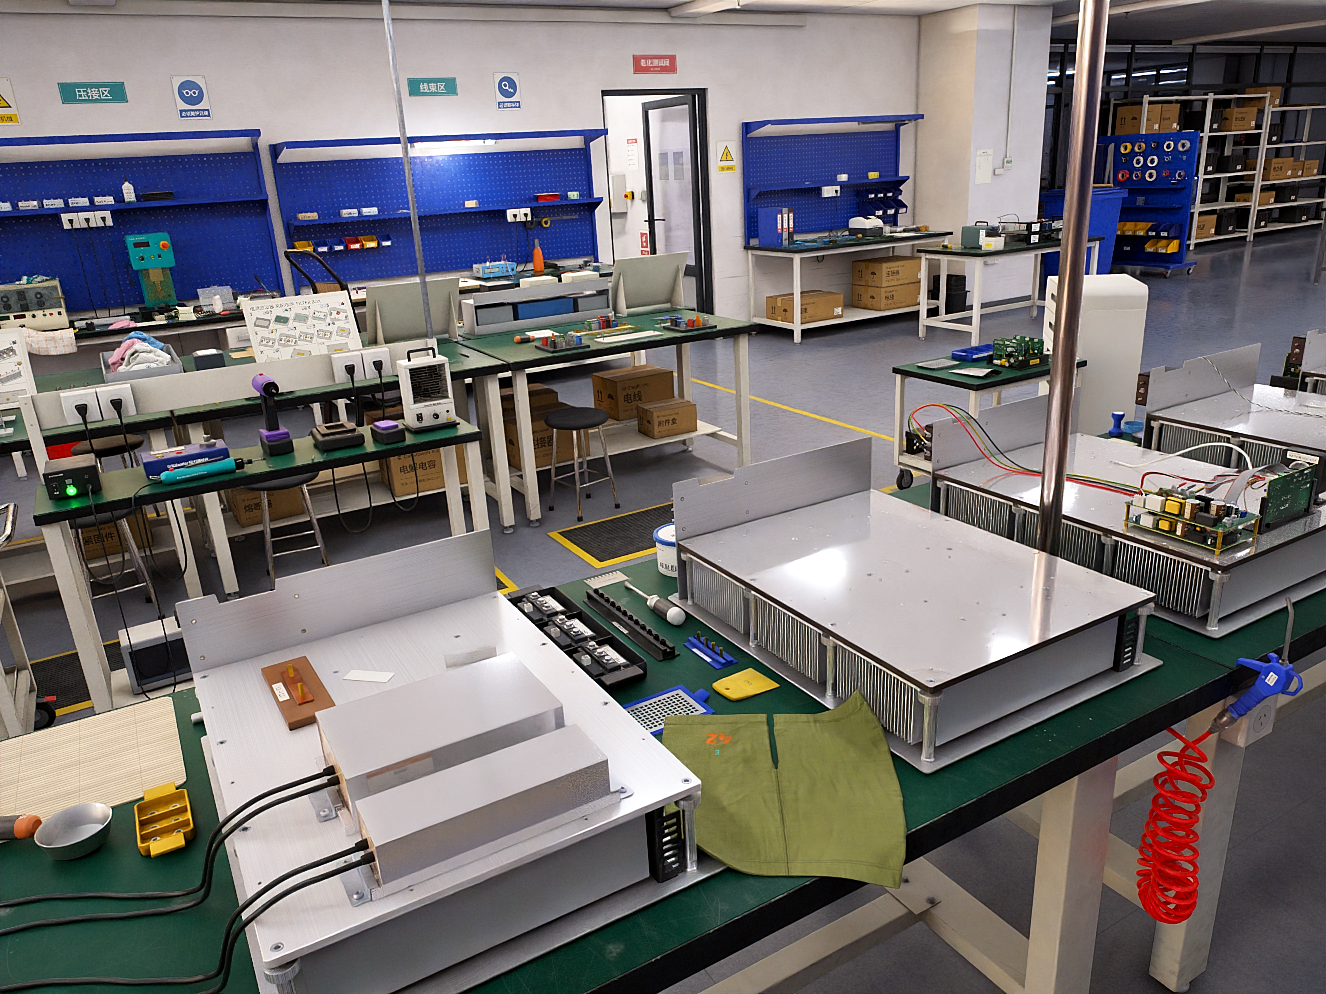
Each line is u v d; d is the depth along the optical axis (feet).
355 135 22.004
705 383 23.065
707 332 14.963
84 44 19.052
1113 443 6.840
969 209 29.067
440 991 3.059
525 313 16.148
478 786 3.116
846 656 4.405
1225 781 5.511
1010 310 30.532
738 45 26.264
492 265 23.262
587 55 24.226
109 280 20.206
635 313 17.122
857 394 21.211
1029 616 4.434
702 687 4.792
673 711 4.598
